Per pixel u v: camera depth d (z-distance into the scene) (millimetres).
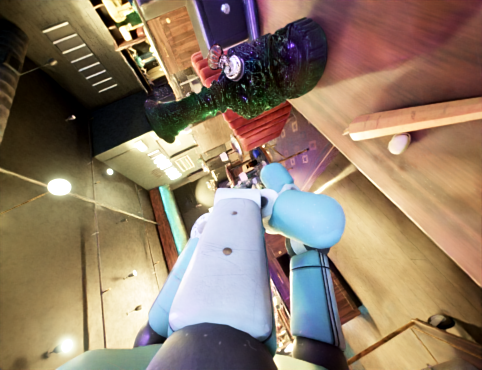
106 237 3258
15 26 3134
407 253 1074
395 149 192
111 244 3294
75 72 4054
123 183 4790
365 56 186
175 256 5047
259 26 325
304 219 52
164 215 5682
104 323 2347
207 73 932
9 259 1823
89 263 2674
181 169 5989
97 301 2510
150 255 4374
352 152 260
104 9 3456
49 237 2302
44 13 3190
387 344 1850
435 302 1050
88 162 3793
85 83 4306
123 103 4863
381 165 226
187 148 5366
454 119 133
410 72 158
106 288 2749
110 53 4048
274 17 280
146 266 4003
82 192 3221
